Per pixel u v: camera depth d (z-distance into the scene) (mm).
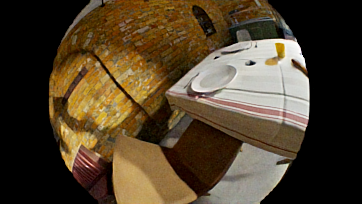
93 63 749
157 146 502
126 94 1088
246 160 511
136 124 1228
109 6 516
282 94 143
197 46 1504
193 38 1418
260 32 1210
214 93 353
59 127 344
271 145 153
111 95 967
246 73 316
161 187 199
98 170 629
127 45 878
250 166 445
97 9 405
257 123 166
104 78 876
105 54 750
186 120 1398
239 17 1576
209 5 1537
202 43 1567
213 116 337
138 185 166
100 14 497
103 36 663
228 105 257
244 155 558
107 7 506
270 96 174
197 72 664
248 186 313
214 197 396
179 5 1123
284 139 98
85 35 492
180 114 1489
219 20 1823
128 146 345
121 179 155
